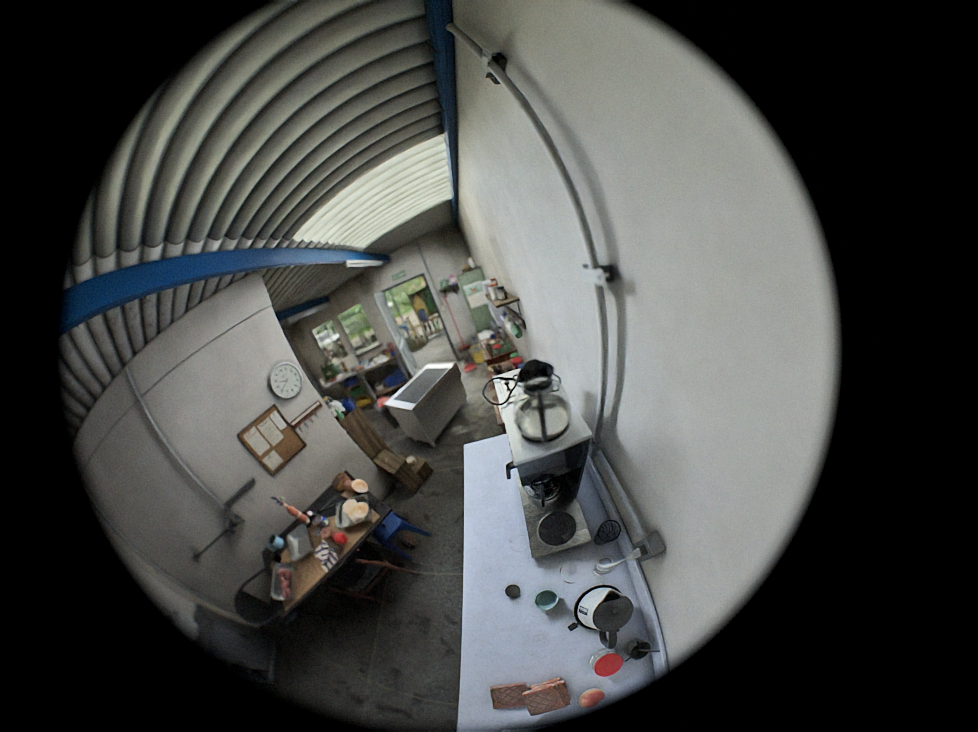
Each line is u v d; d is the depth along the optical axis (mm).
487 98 293
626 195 179
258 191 470
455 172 1301
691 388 162
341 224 1448
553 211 443
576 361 701
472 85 280
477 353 4028
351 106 342
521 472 456
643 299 255
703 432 125
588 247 323
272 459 1032
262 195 509
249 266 772
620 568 227
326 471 1405
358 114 407
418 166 1139
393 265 3702
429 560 1053
